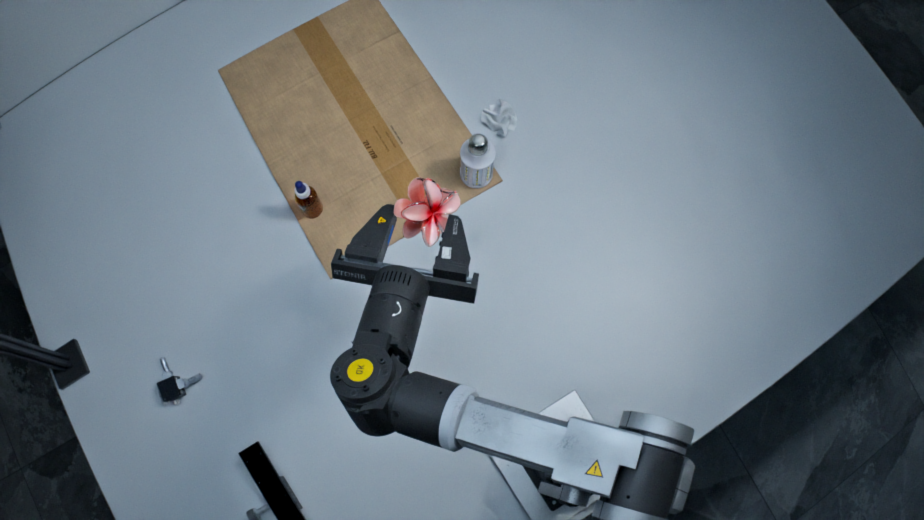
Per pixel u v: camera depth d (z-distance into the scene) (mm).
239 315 1003
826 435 1765
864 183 1072
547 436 548
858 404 1788
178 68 1120
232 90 1102
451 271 701
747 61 1132
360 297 1013
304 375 980
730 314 1009
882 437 1760
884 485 1721
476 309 1009
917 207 1062
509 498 936
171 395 944
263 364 984
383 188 1055
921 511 1695
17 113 1099
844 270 1029
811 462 1745
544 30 1141
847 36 1155
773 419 1780
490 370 985
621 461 521
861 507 1705
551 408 961
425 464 948
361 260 714
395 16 1147
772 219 1052
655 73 1121
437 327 1002
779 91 1117
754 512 1710
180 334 994
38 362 882
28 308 1001
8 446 1729
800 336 1000
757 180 1070
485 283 1020
